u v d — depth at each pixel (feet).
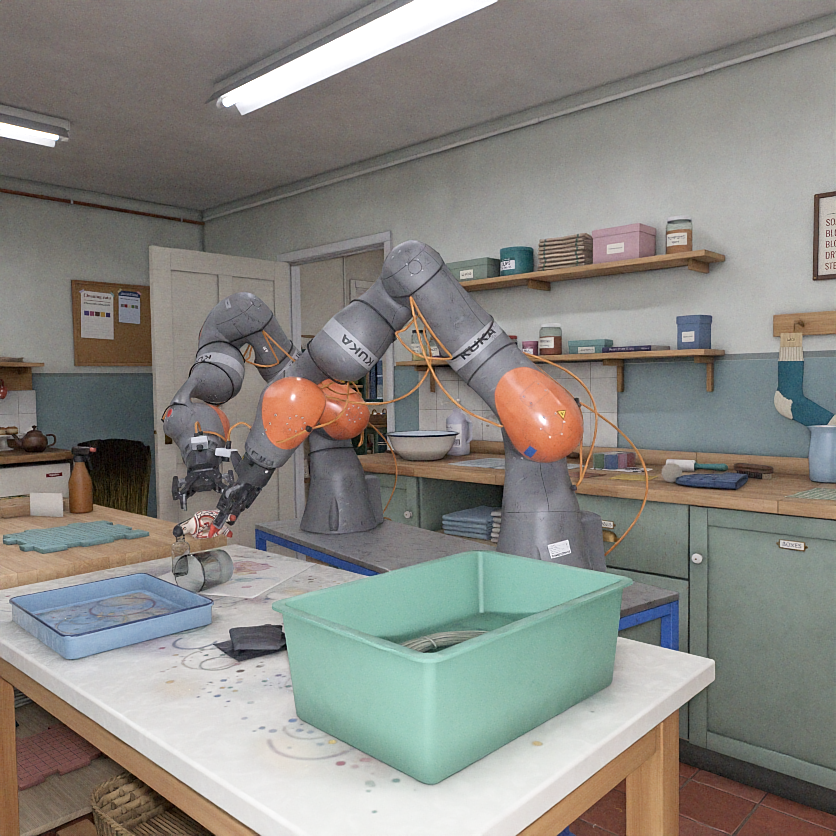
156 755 2.971
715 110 9.323
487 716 2.759
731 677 7.368
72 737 7.111
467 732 2.682
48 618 4.508
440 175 12.434
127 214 16.138
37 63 9.377
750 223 9.097
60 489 13.300
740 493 7.402
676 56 9.442
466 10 7.574
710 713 7.528
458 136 12.137
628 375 10.281
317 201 14.612
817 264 8.570
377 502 7.819
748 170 9.086
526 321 11.391
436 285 4.890
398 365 12.381
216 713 3.197
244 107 10.214
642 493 7.856
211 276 14.119
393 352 13.365
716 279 9.406
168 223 16.844
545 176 11.048
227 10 8.121
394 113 11.294
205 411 6.102
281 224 15.424
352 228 13.960
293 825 2.379
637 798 3.701
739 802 7.183
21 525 7.301
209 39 8.795
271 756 2.820
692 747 7.849
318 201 14.591
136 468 9.473
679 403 9.805
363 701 2.778
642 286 10.085
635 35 8.850
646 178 9.979
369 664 2.725
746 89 9.060
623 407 10.354
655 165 9.886
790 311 8.831
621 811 7.052
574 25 8.579
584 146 10.588
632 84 10.056
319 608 3.252
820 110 8.521
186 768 2.812
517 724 2.905
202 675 3.619
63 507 8.133
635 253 9.535
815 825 6.800
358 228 13.848
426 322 4.966
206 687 3.474
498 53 9.282
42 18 8.238
